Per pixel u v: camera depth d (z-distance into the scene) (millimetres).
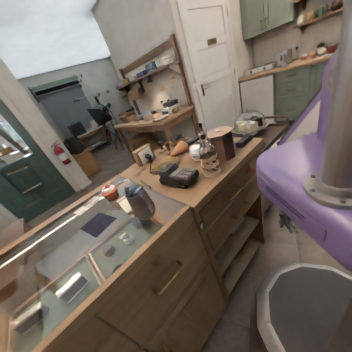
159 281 572
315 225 260
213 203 694
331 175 231
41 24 2650
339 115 192
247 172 826
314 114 392
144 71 2498
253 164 867
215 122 2853
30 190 2979
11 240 1764
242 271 1142
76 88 5617
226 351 928
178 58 2163
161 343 649
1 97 2512
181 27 2039
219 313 960
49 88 5113
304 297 815
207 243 727
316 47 2550
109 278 457
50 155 3039
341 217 222
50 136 2997
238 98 3116
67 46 3852
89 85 5965
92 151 6224
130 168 1072
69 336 396
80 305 419
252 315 1018
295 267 930
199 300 775
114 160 4458
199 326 828
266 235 1407
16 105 2642
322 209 244
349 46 160
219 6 2389
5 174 2721
